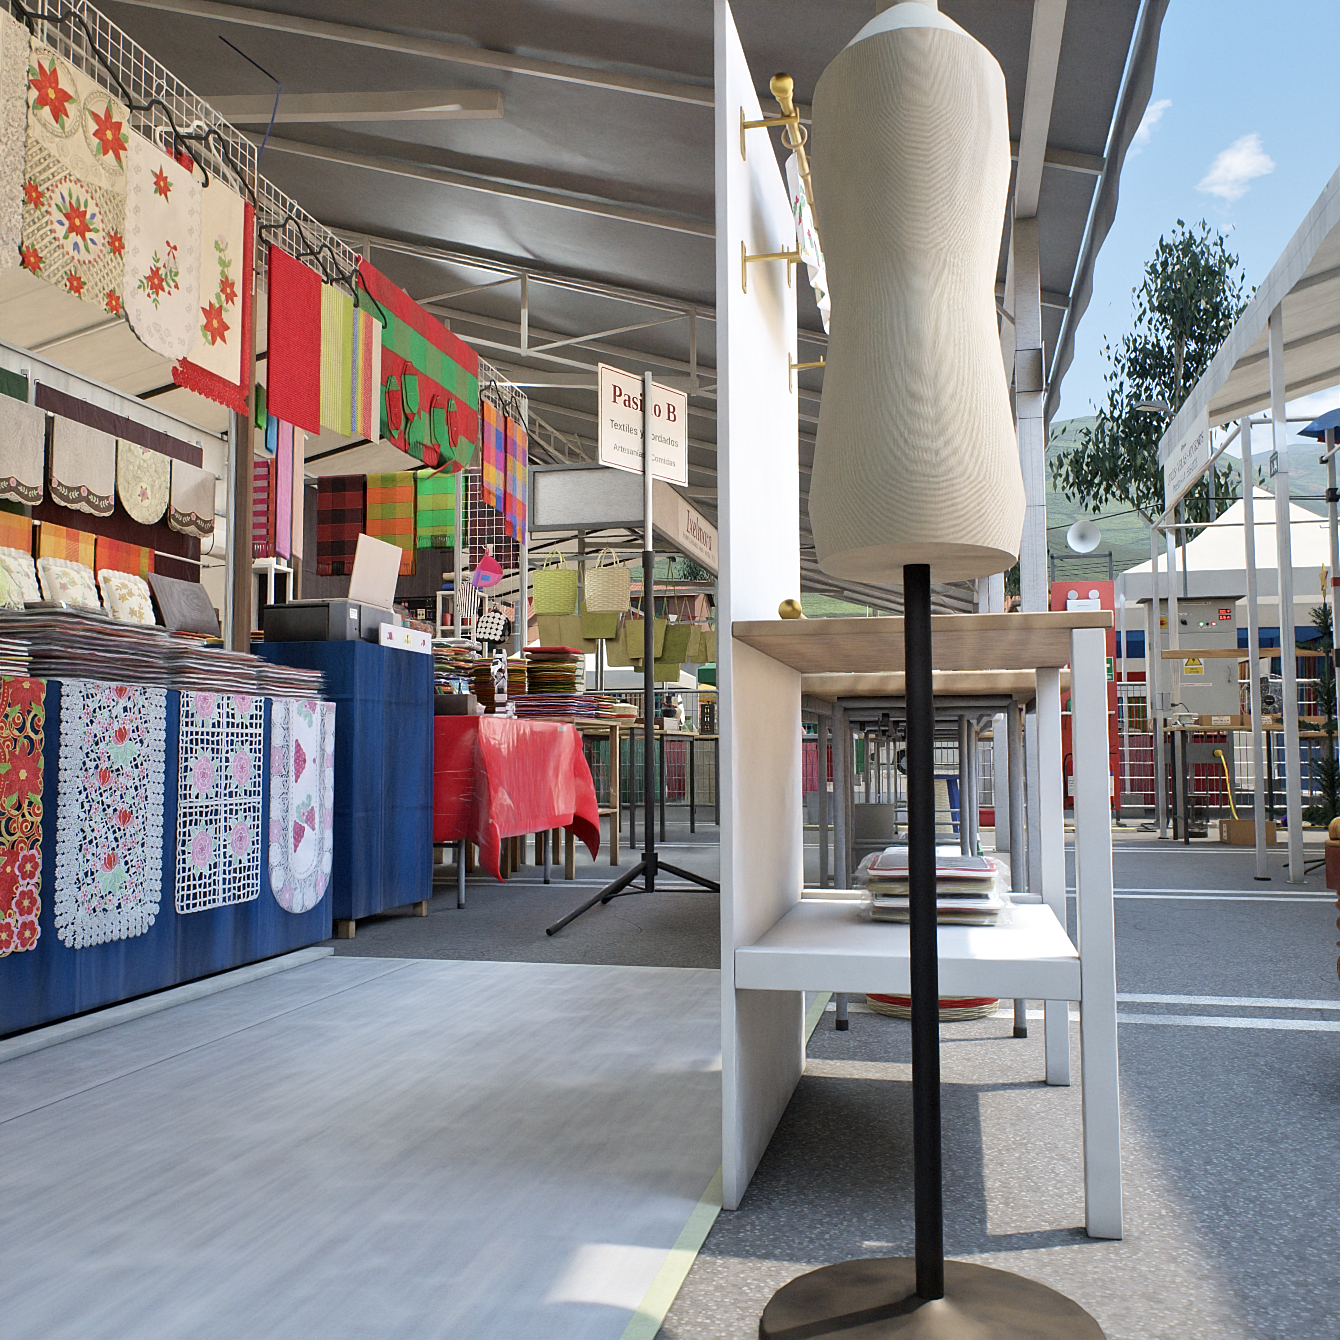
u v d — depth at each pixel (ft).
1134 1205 5.347
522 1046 8.280
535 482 26.697
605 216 18.499
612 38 13.088
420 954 12.205
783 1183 5.641
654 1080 7.399
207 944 10.714
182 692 10.411
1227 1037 8.491
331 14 14.469
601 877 19.820
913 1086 4.208
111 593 20.634
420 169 18.590
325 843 12.722
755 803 6.021
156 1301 4.425
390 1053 8.102
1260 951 12.152
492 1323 4.241
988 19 10.769
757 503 6.275
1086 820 5.098
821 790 11.630
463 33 13.986
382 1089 7.227
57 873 8.937
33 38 10.444
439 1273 4.653
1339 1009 9.397
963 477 3.848
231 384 13.206
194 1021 9.111
